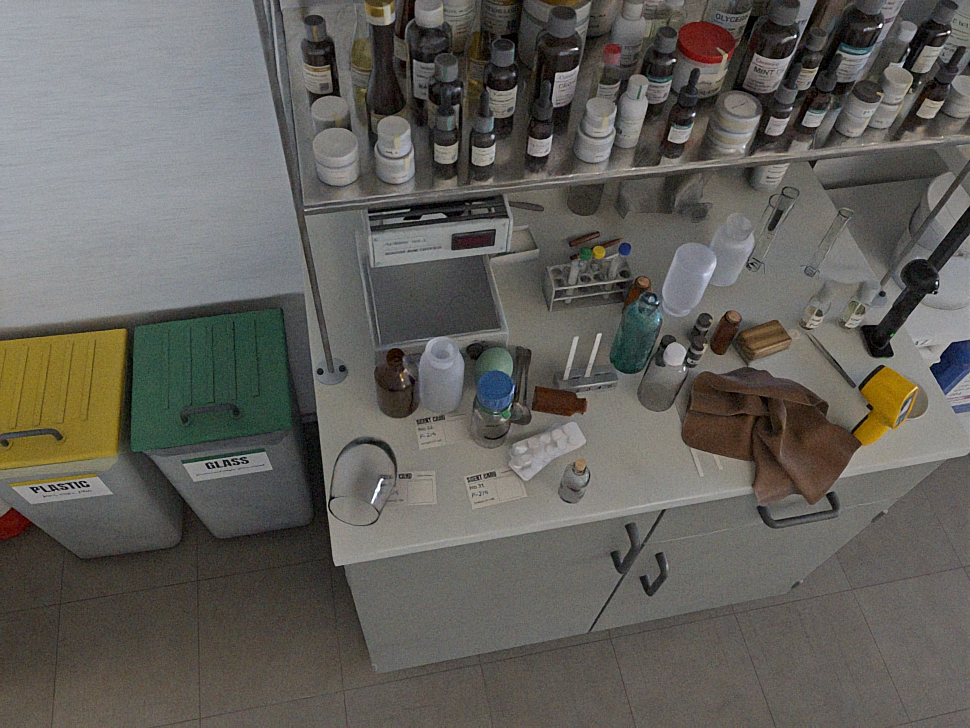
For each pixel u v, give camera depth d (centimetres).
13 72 122.8
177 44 124.5
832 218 154.1
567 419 127.2
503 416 115.0
